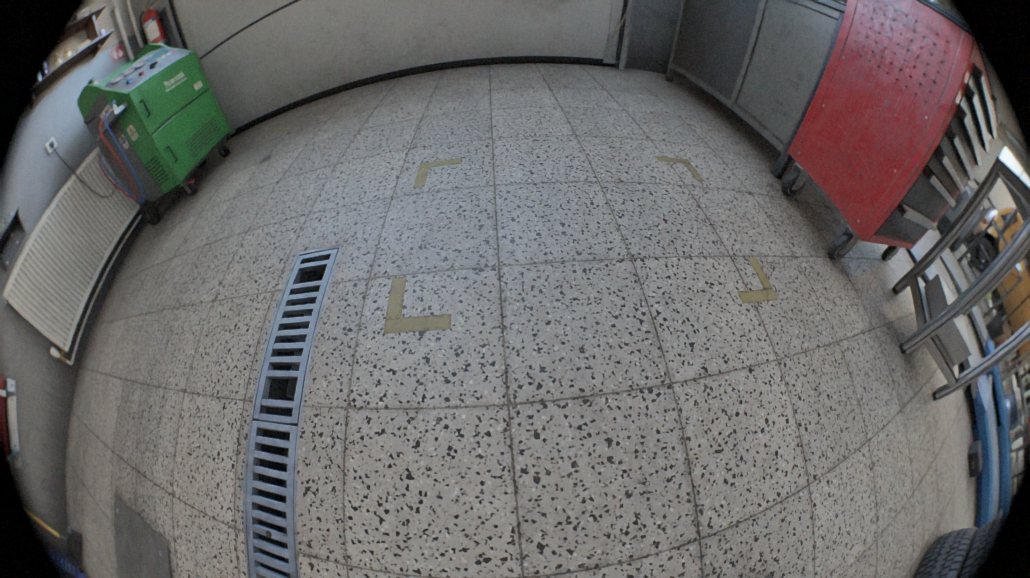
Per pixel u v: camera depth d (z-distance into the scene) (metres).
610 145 0.935
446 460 0.446
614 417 0.479
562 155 0.890
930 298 0.389
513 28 1.340
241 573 0.270
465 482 0.427
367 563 0.341
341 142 1.045
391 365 0.534
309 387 0.505
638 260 0.656
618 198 0.773
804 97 0.611
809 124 0.589
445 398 0.502
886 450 0.335
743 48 0.794
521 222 0.721
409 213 0.753
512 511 0.402
